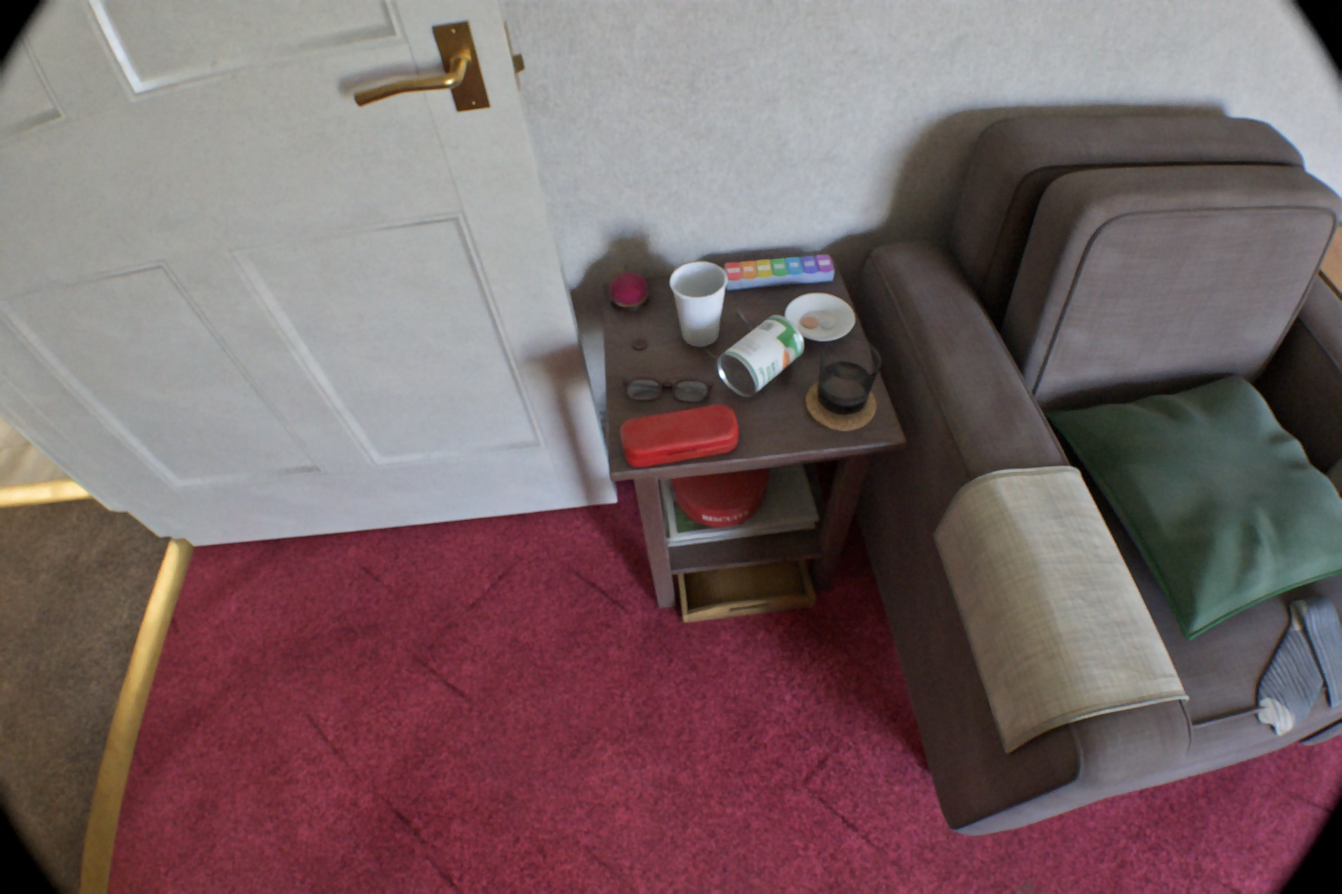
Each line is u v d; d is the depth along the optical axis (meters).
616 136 0.990
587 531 1.492
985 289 1.035
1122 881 0.991
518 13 0.837
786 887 1.046
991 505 0.791
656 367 1.033
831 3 0.858
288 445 1.274
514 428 1.295
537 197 0.890
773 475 1.317
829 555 1.241
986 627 0.785
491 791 1.170
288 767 1.208
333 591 1.440
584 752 1.204
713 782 1.158
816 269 1.112
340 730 1.250
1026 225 0.934
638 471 0.916
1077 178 0.827
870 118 0.998
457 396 1.208
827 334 1.041
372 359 1.115
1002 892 1.008
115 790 1.175
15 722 1.261
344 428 1.232
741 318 1.088
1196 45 0.908
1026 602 0.718
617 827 1.122
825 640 1.303
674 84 0.934
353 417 1.227
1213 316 0.901
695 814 1.127
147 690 1.310
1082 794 0.654
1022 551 0.744
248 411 1.186
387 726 1.252
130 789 1.181
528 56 0.883
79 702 1.296
